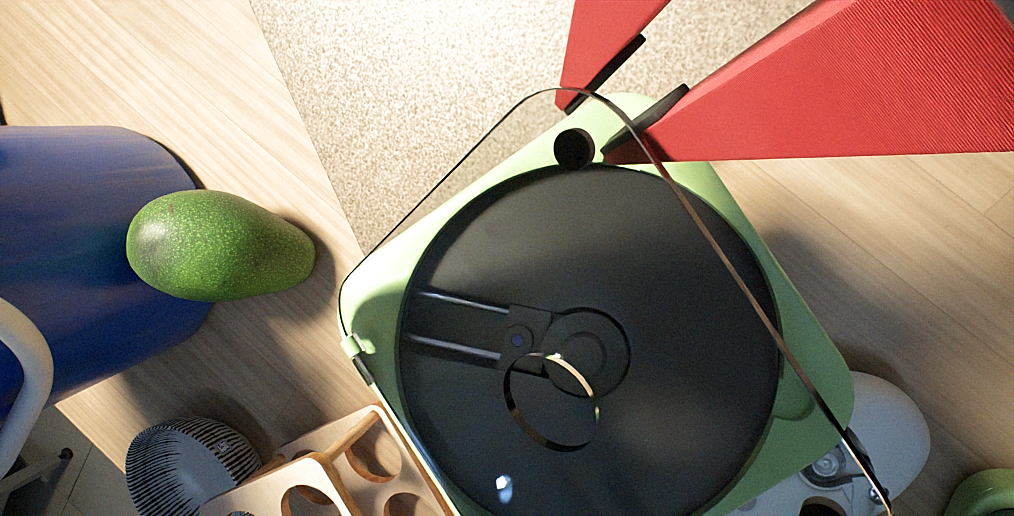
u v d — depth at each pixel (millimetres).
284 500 318
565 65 129
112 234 321
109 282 317
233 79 365
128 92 393
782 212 286
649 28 252
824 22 69
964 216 263
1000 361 272
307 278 382
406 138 298
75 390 333
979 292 268
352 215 318
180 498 443
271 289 349
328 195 363
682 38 249
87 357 318
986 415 279
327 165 316
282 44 307
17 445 288
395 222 311
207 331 420
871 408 254
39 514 2047
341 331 199
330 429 373
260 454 432
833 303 288
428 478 362
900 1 60
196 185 393
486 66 277
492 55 275
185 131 385
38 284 282
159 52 377
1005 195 257
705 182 185
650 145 127
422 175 300
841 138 82
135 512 1874
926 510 297
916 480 295
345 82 301
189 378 436
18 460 2011
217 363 424
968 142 66
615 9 100
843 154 84
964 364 277
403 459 360
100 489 1904
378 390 198
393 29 287
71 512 1984
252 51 356
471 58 278
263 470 373
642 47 254
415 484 362
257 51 355
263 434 426
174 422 398
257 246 326
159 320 358
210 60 367
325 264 375
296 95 312
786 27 88
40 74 414
